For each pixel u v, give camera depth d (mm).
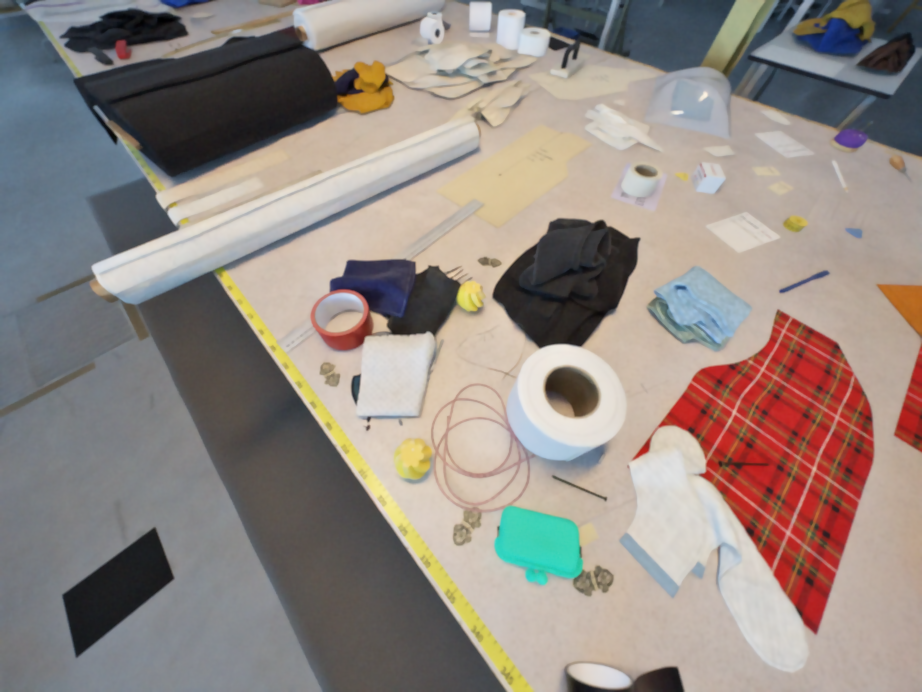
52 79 3170
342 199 742
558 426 409
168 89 768
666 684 357
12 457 1301
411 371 542
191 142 789
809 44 1884
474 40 1461
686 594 404
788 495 467
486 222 781
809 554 428
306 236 742
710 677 365
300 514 1210
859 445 508
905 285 695
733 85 3438
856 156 984
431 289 618
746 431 516
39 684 963
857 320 644
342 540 1168
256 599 1079
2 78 3159
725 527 413
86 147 2531
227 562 1131
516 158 935
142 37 1338
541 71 1286
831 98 3314
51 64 3361
